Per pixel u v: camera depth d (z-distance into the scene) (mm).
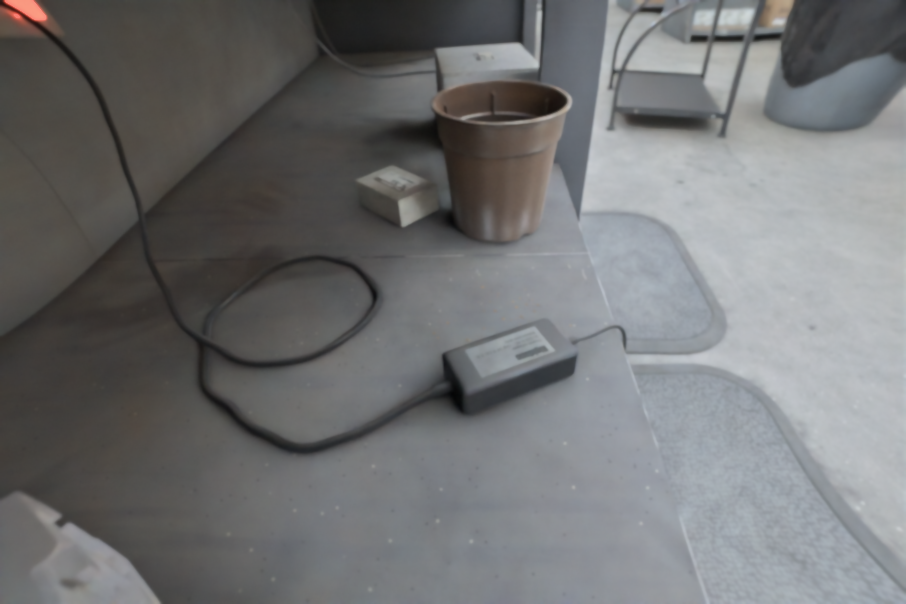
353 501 335
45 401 418
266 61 1124
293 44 1294
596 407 390
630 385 407
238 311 507
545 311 487
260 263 579
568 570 293
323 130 945
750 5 3844
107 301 531
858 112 2102
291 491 343
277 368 439
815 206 1627
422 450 365
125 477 354
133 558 308
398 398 406
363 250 593
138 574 299
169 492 343
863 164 1874
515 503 330
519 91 603
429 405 398
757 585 708
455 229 625
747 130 2213
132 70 670
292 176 777
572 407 391
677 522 313
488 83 603
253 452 370
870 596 714
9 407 416
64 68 570
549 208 659
